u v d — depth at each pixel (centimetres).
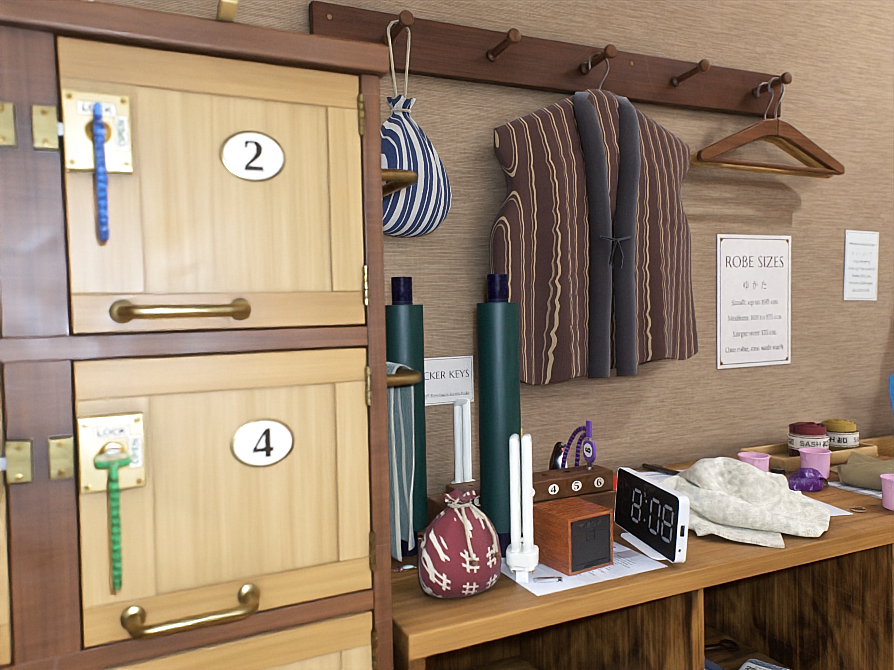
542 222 112.0
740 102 137.7
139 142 57.3
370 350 65.8
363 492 66.0
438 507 95.1
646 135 120.8
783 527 92.6
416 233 104.9
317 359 63.7
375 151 65.4
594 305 115.5
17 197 53.7
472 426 117.2
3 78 53.1
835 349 154.2
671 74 130.2
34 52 53.8
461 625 69.5
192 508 59.9
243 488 61.7
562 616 74.6
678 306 125.0
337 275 64.3
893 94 159.1
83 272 55.6
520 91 119.0
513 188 111.8
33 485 54.7
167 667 59.3
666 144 123.0
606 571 82.0
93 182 55.7
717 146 128.6
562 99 122.6
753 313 143.3
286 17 102.2
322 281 64.0
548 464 123.9
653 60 128.4
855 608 104.5
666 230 121.6
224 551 61.2
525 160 111.4
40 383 54.7
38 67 54.0
